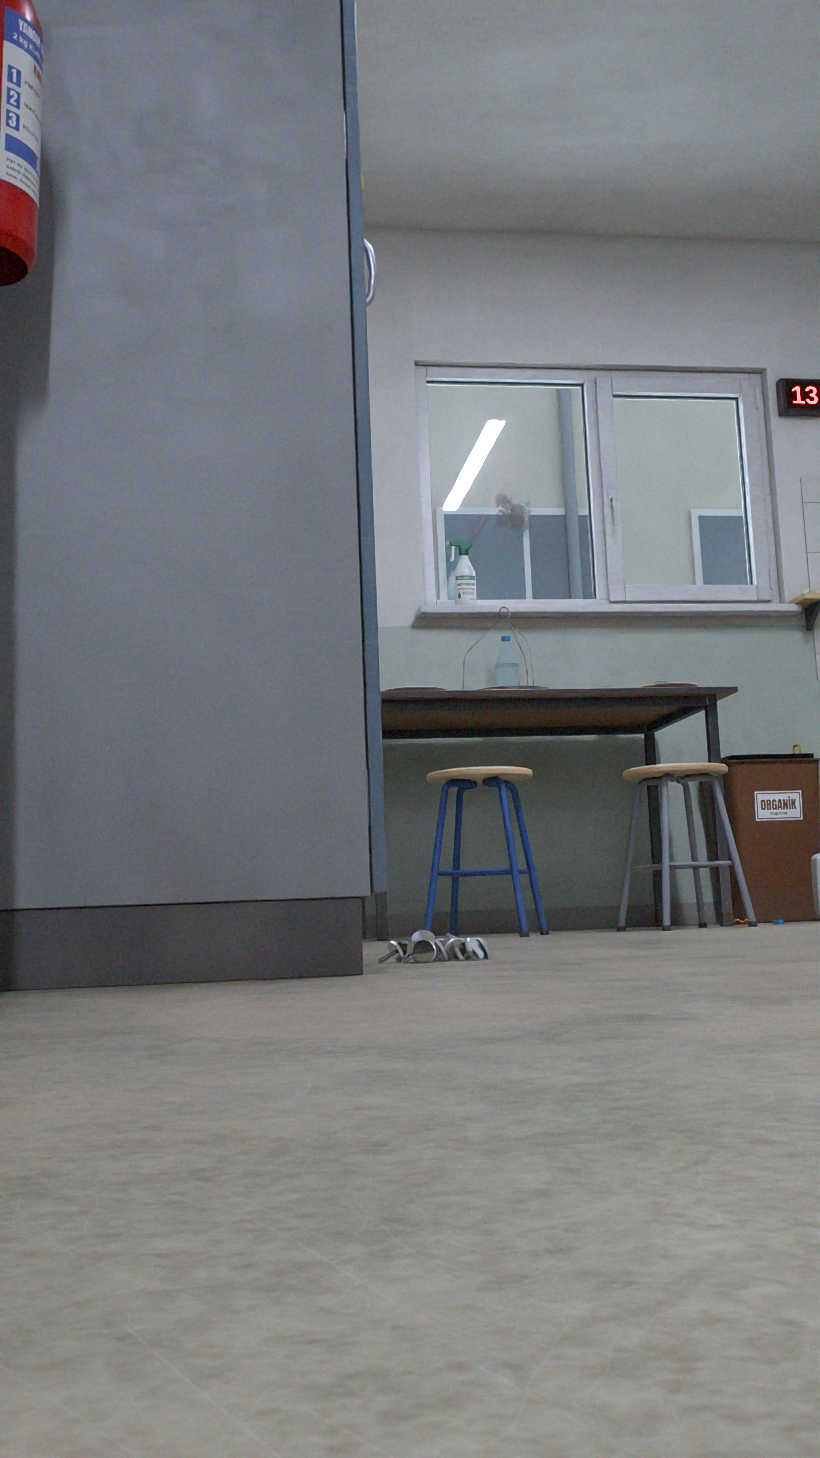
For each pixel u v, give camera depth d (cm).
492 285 507.5
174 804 135.5
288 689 138.9
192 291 143.9
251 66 148.9
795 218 510.2
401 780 473.8
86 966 132.3
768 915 453.4
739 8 389.9
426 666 481.4
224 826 135.9
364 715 139.8
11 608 136.1
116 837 134.2
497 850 475.0
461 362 502.8
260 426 142.8
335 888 136.5
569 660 489.4
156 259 143.9
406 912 467.0
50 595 136.9
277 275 145.6
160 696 136.9
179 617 138.4
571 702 409.3
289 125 148.5
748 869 453.9
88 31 146.7
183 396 142.0
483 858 473.8
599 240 516.8
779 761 459.2
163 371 142.1
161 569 138.9
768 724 496.8
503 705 406.0
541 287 510.3
